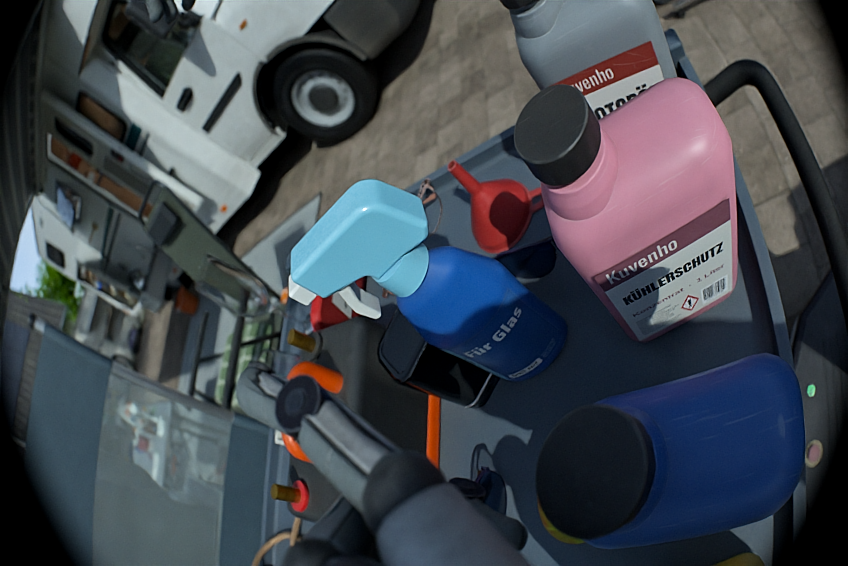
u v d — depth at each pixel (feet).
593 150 0.536
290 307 2.348
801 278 2.444
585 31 0.789
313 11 6.744
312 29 7.359
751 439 0.315
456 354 1.031
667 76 0.832
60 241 12.952
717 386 0.382
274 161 13.217
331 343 1.275
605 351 1.089
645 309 0.807
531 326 1.033
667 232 0.601
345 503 0.341
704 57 3.882
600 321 1.135
